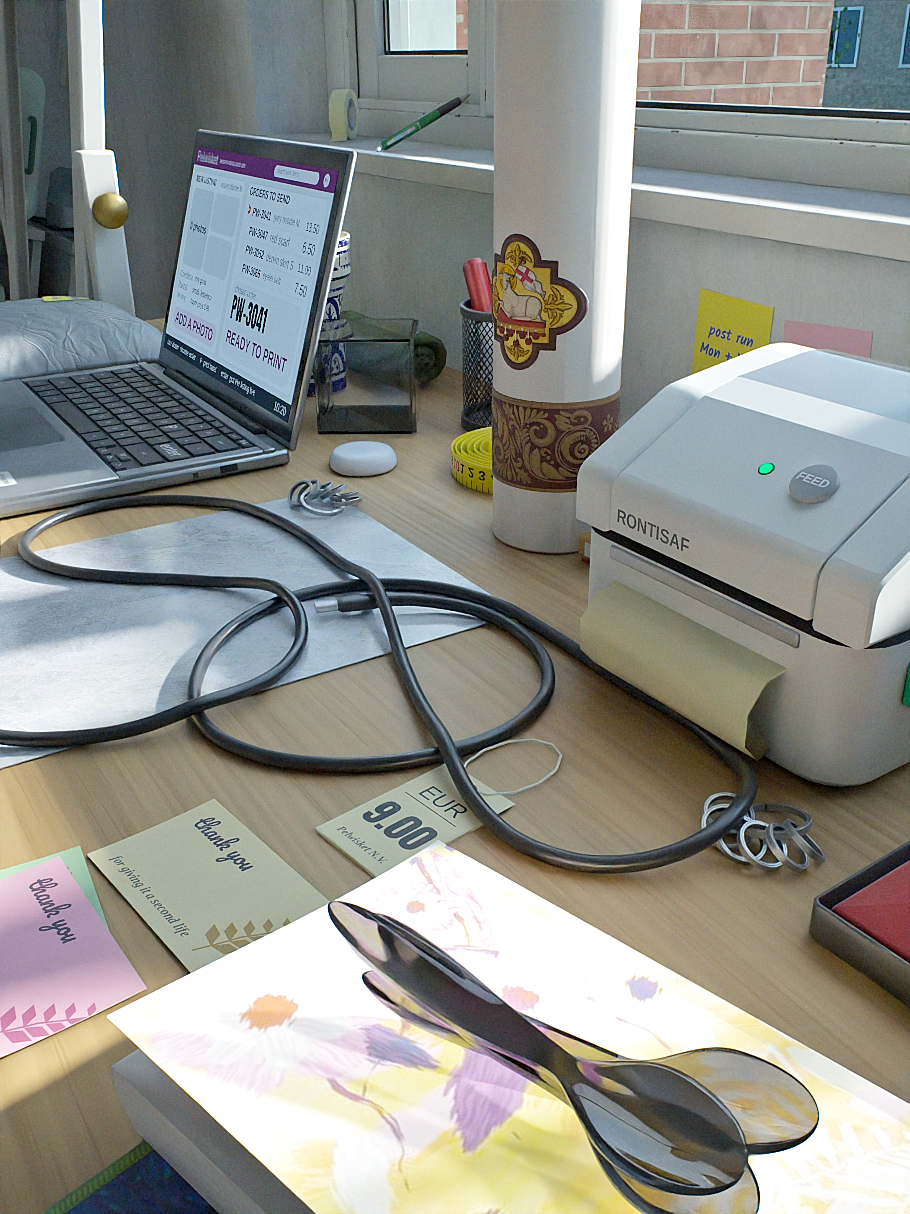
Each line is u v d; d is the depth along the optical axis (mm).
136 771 488
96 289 1321
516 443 671
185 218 1032
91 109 1274
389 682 555
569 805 463
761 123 910
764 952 387
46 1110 332
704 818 443
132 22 1739
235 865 430
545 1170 265
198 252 1003
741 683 461
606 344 646
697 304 868
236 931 398
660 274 894
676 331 894
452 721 522
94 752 502
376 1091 284
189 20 1554
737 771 467
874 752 457
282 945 335
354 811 458
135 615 621
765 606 469
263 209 894
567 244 613
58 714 529
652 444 525
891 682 444
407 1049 298
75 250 1355
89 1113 331
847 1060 345
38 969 381
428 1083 288
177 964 384
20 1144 322
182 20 1574
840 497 451
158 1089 299
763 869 422
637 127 1021
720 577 477
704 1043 308
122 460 814
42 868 427
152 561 687
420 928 348
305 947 335
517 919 354
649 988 328
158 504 775
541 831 448
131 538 720
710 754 496
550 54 574
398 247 1227
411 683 540
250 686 533
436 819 453
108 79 1898
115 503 767
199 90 1583
